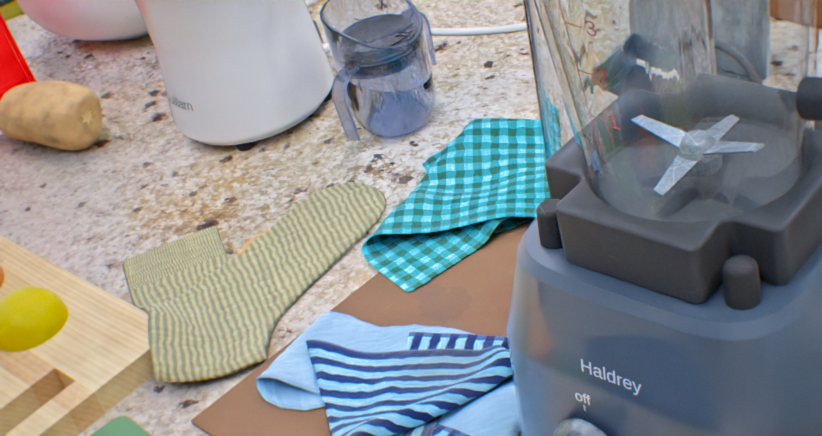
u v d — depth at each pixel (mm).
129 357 886
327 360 844
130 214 1076
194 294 950
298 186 1054
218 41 1062
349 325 876
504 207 942
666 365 599
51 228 1086
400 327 873
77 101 1161
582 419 655
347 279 939
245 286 947
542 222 640
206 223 1039
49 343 919
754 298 578
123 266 1009
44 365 899
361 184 1028
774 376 578
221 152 1126
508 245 924
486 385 792
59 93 1169
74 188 1132
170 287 971
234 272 963
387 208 1001
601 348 623
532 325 652
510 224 941
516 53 1154
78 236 1066
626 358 614
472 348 838
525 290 651
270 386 850
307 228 994
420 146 1063
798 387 584
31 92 1183
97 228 1070
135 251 1029
